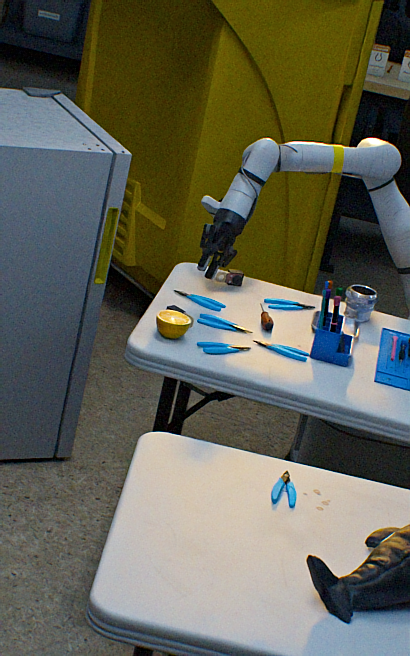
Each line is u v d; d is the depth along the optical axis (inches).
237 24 169.81
